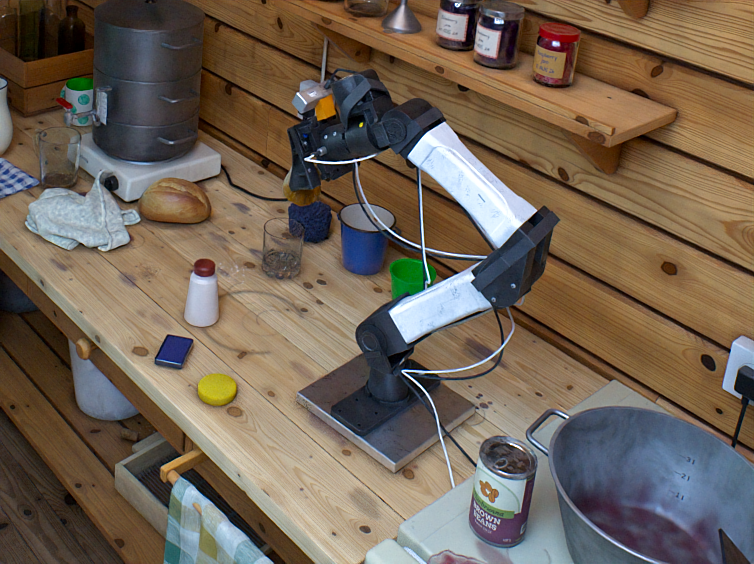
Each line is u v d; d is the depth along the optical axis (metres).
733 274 1.533
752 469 1.280
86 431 2.312
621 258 1.681
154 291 1.856
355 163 1.547
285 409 1.577
